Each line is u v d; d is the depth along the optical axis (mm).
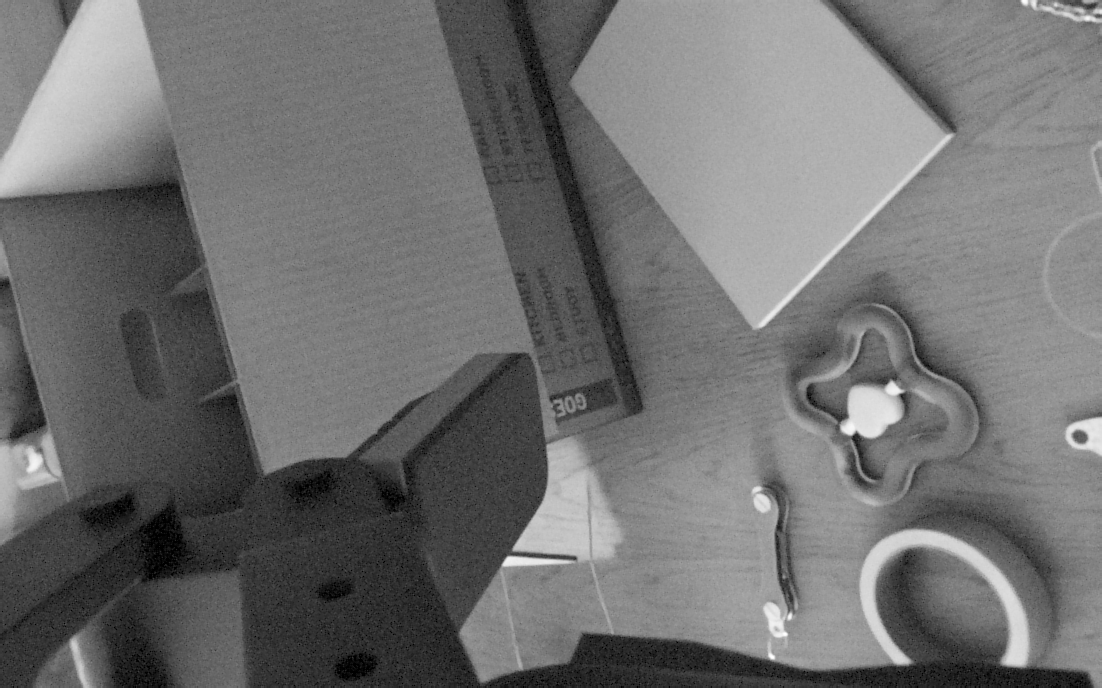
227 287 532
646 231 677
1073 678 56
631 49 643
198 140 538
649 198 669
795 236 574
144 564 87
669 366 683
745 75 580
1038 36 464
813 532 615
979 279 507
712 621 696
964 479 533
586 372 682
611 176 693
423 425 105
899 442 559
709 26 593
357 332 542
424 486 98
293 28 555
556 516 810
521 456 125
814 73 545
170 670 90
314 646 56
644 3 628
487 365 123
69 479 870
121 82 716
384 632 57
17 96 3626
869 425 557
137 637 89
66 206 921
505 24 710
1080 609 498
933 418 540
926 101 511
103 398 902
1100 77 448
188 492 930
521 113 700
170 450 928
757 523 630
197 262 988
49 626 76
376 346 543
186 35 543
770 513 620
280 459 527
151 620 88
